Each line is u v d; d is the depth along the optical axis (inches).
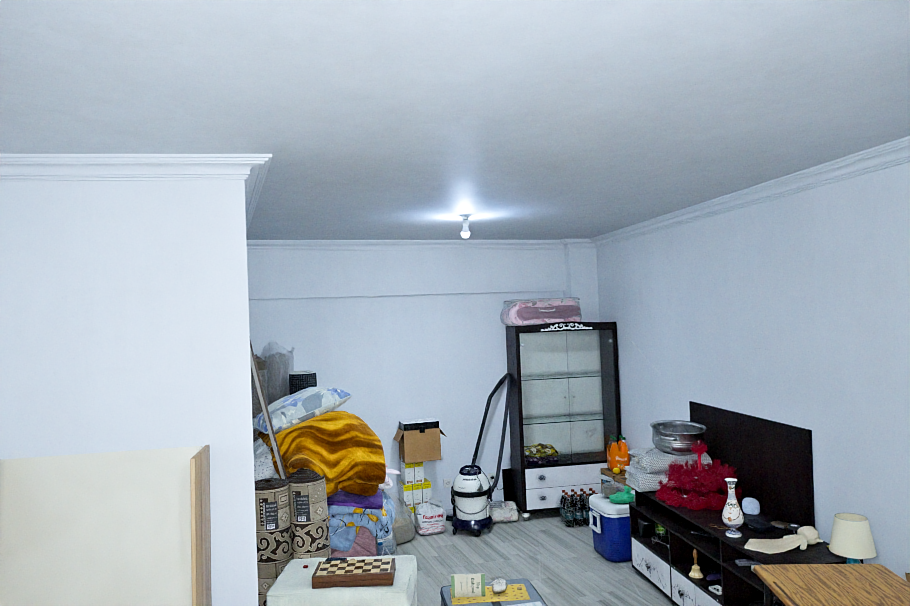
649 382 222.39
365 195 148.09
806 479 146.14
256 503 149.87
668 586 167.95
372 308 240.19
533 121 95.21
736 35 67.37
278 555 150.12
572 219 201.52
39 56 65.77
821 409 142.03
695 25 64.55
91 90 75.77
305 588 131.10
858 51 73.07
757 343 163.28
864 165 126.86
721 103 90.15
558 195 158.00
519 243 255.53
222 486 109.42
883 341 125.00
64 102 79.43
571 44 68.00
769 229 157.12
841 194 134.15
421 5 58.12
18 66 68.05
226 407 109.84
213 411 109.49
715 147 115.53
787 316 151.85
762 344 161.34
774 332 156.66
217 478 109.33
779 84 83.18
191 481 97.64
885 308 124.26
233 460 109.80
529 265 258.62
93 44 63.47
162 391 108.29
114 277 107.54
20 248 105.40
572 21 62.57
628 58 72.46
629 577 185.96
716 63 75.02
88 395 106.47
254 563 109.93
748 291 166.15
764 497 161.00
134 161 105.59
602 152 115.93
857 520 126.84
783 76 80.26
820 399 142.22
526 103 86.80
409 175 128.71
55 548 102.81
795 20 64.31
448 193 149.66
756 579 133.62
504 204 168.16
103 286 107.24
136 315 107.94
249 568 109.78
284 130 94.80
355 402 237.10
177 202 109.40
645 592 175.82
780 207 152.91
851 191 131.50
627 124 98.72
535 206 173.39
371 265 237.92
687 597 158.55
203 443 109.11
